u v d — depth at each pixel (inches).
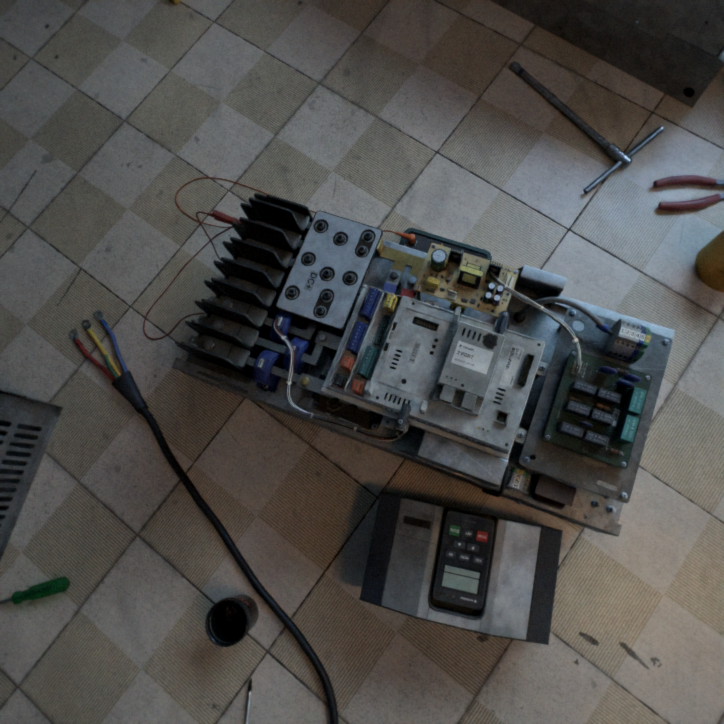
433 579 29.91
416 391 26.83
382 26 45.22
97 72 46.76
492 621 29.17
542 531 30.79
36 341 41.04
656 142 40.38
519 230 39.67
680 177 38.83
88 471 38.21
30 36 48.42
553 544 30.83
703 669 31.86
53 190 44.22
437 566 29.83
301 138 43.28
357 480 36.36
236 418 38.17
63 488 38.07
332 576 35.02
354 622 34.23
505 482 26.99
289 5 46.64
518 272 28.84
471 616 29.31
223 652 34.51
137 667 34.76
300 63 45.06
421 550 30.50
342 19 45.77
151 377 39.50
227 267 30.01
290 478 36.80
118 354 39.71
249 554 35.83
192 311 40.48
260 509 36.48
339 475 36.55
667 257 38.16
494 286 27.95
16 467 37.00
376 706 32.97
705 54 36.82
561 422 26.21
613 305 37.67
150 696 34.27
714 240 35.67
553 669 32.58
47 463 38.63
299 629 34.43
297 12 46.38
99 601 35.98
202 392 38.86
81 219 43.31
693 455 34.80
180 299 40.81
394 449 29.40
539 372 27.85
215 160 43.51
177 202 42.89
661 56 39.02
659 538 33.80
